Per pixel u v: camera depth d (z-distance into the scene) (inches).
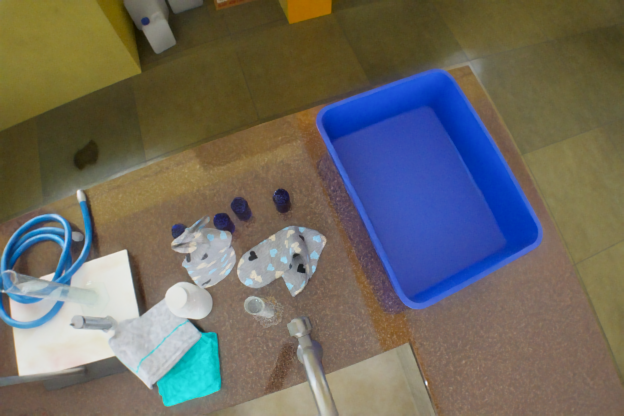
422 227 30.78
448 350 28.21
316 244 30.15
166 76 77.04
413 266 29.93
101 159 71.96
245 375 27.92
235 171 32.40
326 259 30.30
